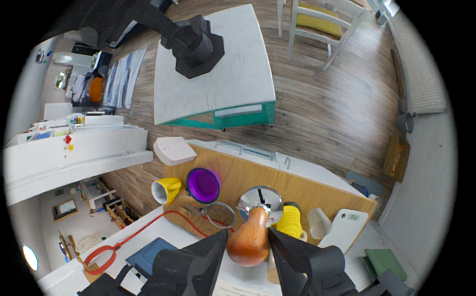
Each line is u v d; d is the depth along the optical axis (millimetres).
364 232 688
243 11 282
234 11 291
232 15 299
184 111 428
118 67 1679
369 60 572
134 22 936
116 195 2326
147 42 1362
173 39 235
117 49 1691
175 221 574
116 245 283
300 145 1060
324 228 366
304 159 1069
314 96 933
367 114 763
